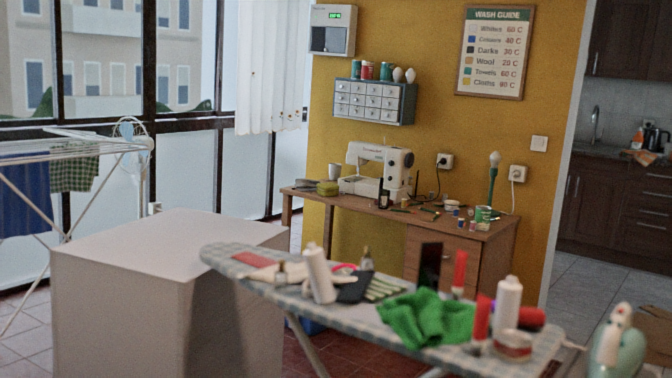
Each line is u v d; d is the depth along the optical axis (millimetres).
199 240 2241
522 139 3130
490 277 2909
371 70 3452
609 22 4810
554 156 3051
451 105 3325
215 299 2022
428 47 3351
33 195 3032
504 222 2989
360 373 2919
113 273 1945
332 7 3569
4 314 3263
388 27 3474
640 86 5039
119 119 3945
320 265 1521
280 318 2543
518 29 3046
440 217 2994
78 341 2066
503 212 3165
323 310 1518
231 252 1899
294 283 1682
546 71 3012
